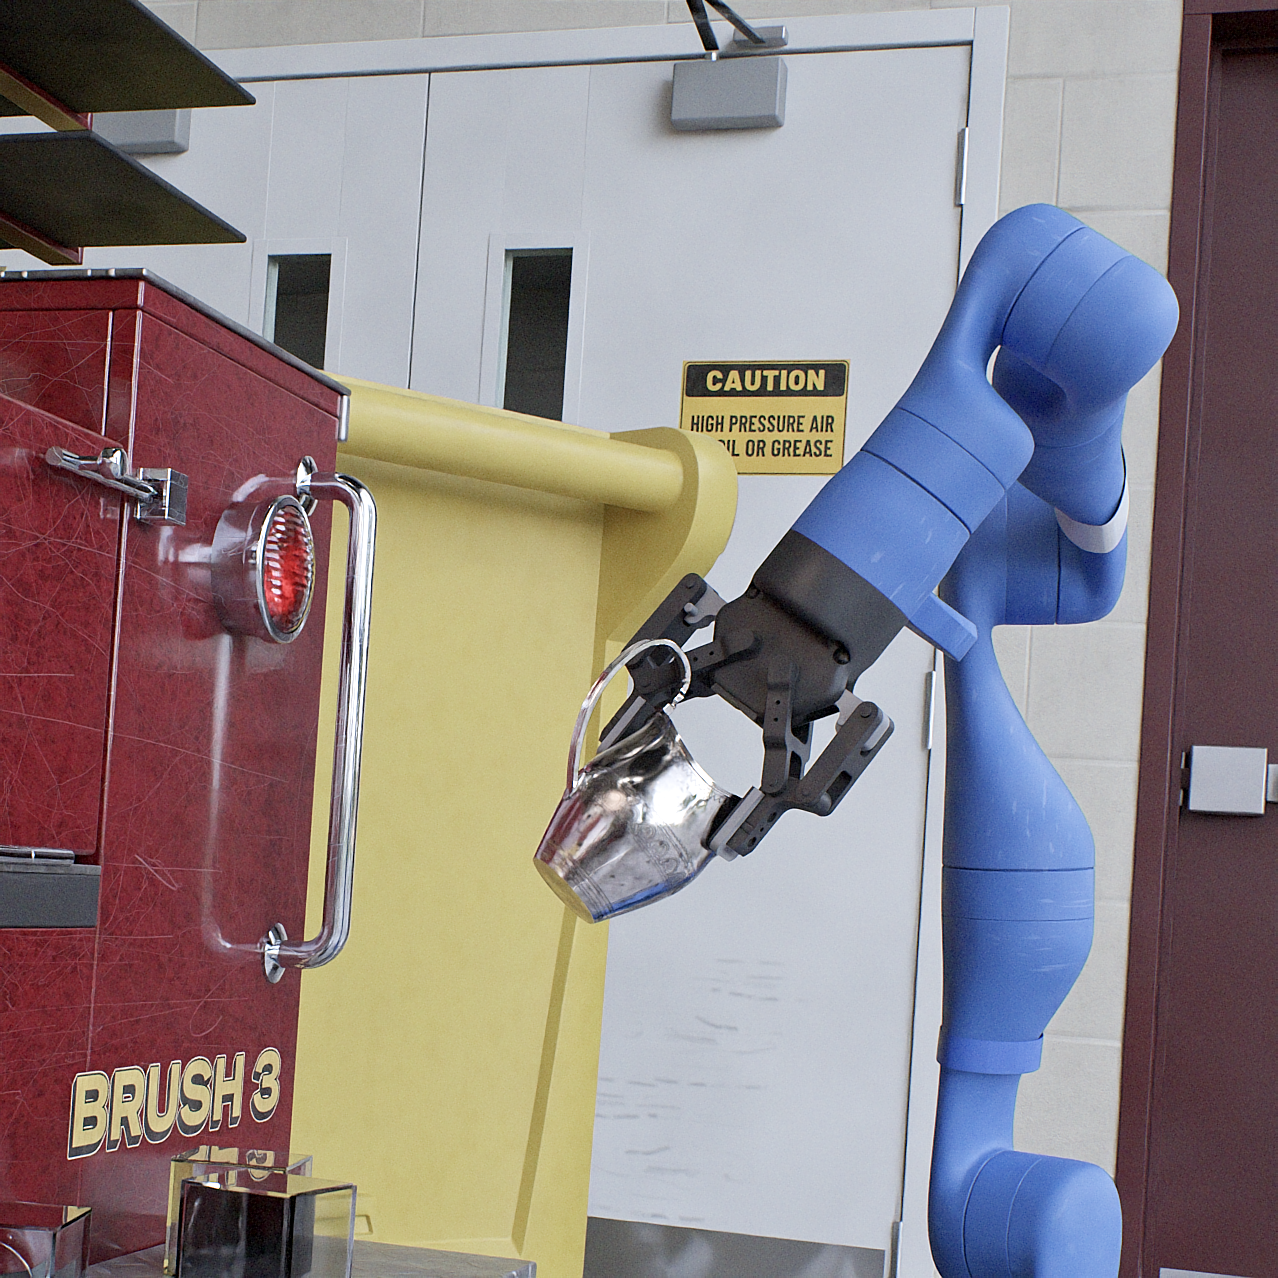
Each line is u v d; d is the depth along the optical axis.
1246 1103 3.546
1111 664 3.507
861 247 3.659
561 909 2.696
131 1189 1.623
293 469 1.824
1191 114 3.501
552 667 2.675
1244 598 3.581
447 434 2.419
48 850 1.470
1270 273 3.591
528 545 2.648
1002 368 1.253
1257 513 3.581
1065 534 1.406
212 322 1.672
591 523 2.702
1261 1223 3.531
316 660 1.889
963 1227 1.475
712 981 3.680
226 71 4.014
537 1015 2.681
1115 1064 3.478
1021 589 1.447
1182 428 3.484
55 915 1.499
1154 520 3.491
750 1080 3.654
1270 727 3.560
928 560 1.172
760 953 3.658
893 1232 3.572
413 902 2.571
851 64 3.677
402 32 3.925
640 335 3.768
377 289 3.919
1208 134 3.601
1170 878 3.568
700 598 1.237
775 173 3.709
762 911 3.660
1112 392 1.170
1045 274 1.157
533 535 2.652
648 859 1.176
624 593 2.675
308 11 3.983
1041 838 1.446
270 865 1.823
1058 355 1.164
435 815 2.584
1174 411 3.489
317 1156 2.508
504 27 3.867
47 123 1.952
